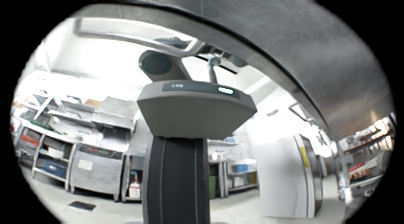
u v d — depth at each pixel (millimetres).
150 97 231
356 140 2365
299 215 386
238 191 2044
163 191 323
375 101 97
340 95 113
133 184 1083
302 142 674
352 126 267
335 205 303
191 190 345
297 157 664
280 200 587
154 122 336
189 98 237
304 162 601
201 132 416
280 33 54
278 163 773
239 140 3534
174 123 345
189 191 341
